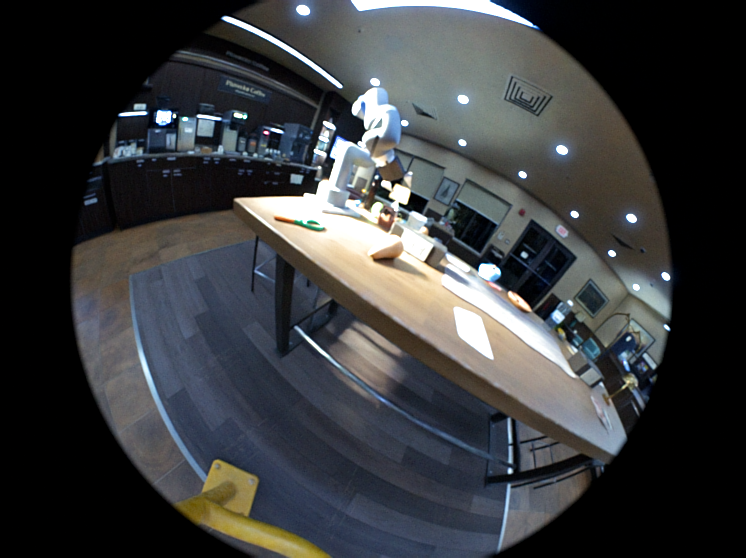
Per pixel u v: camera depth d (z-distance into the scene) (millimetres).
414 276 461
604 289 2321
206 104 1039
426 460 693
